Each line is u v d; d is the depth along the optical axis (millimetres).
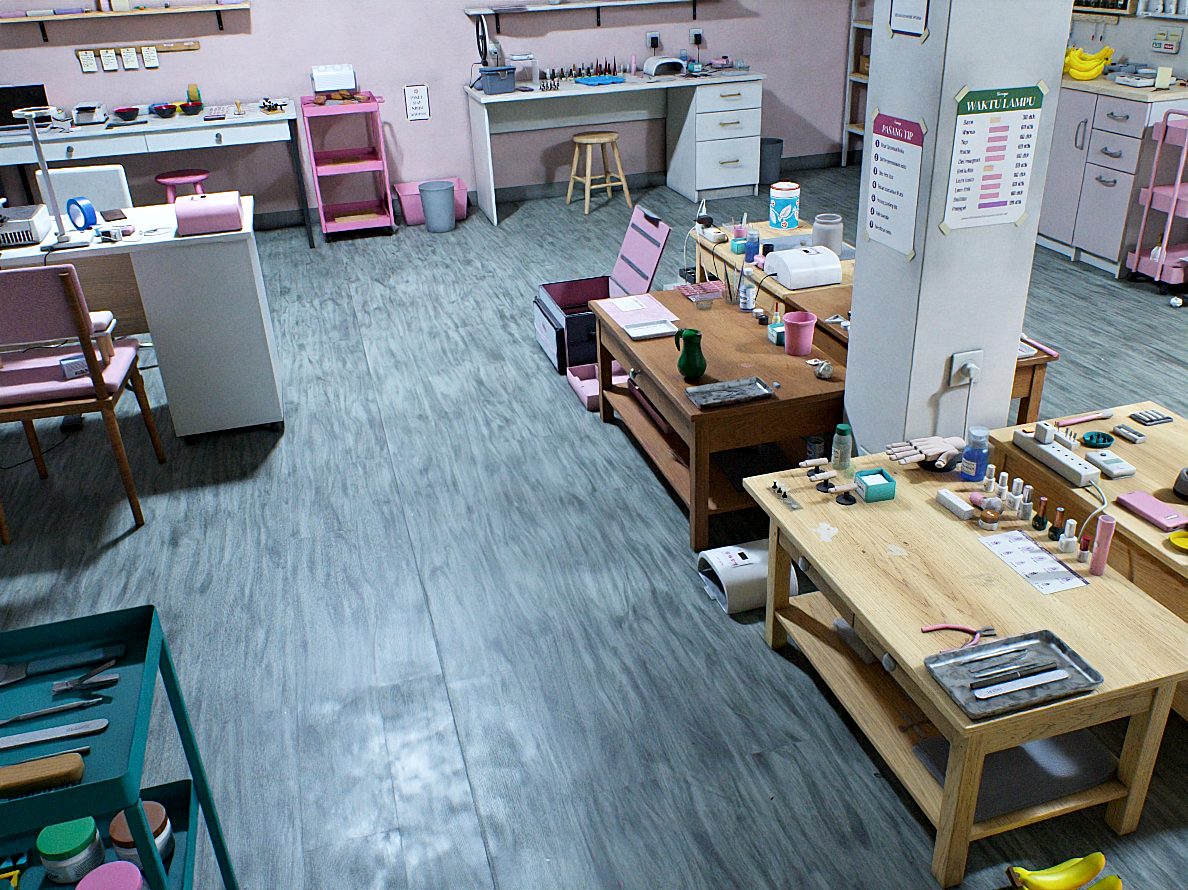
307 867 1981
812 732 2252
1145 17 5029
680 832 2020
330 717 2360
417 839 2031
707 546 2916
